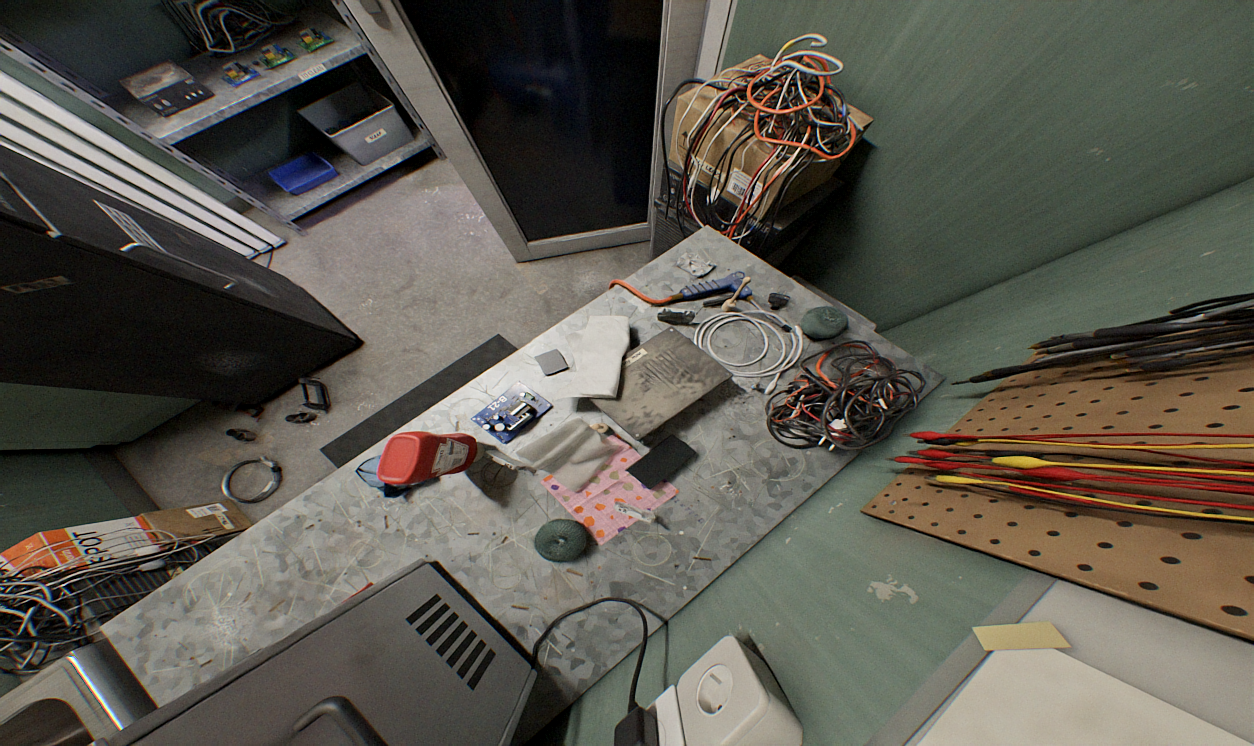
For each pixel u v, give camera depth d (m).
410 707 0.300
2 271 0.667
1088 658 0.175
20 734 0.479
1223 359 0.254
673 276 0.598
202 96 1.124
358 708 0.274
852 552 0.349
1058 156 0.576
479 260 1.564
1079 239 0.644
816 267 1.128
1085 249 0.639
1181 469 0.178
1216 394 0.235
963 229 0.757
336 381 1.419
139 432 1.347
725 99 0.637
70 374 0.880
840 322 0.531
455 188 1.669
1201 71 0.436
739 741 0.226
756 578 0.417
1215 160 0.482
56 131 1.027
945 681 0.204
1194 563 0.169
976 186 0.680
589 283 1.531
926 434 0.348
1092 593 0.196
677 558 0.482
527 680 0.411
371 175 1.568
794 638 0.303
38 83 1.058
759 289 0.591
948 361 0.603
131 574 0.921
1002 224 0.703
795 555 0.406
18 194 0.699
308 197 1.515
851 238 0.956
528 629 0.461
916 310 1.011
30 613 0.763
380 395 1.403
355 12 0.635
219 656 0.455
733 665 0.276
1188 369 0.265
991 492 0.286
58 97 1.098
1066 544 0.214
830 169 0.767
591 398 0.475
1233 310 0.241
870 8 0.578
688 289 0.567
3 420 1.012
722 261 0.605
